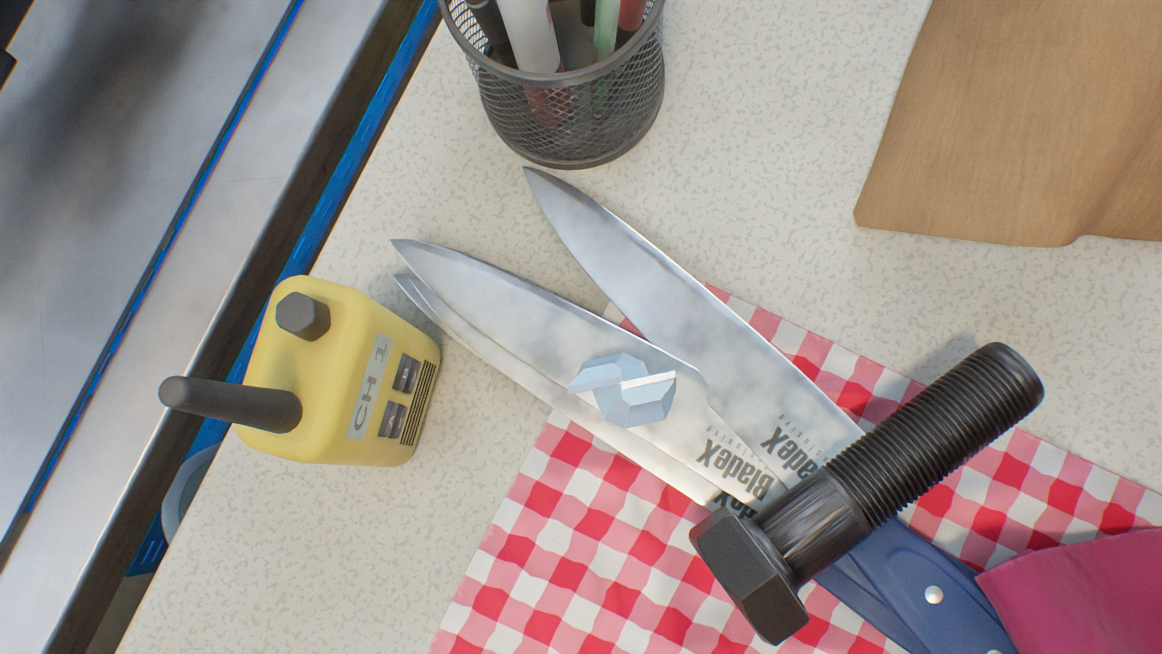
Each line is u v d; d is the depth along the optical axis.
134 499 0.449
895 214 0.390
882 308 0.405
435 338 0.415
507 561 0.397
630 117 0.390
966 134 0.370
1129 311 0.398
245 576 0.405
